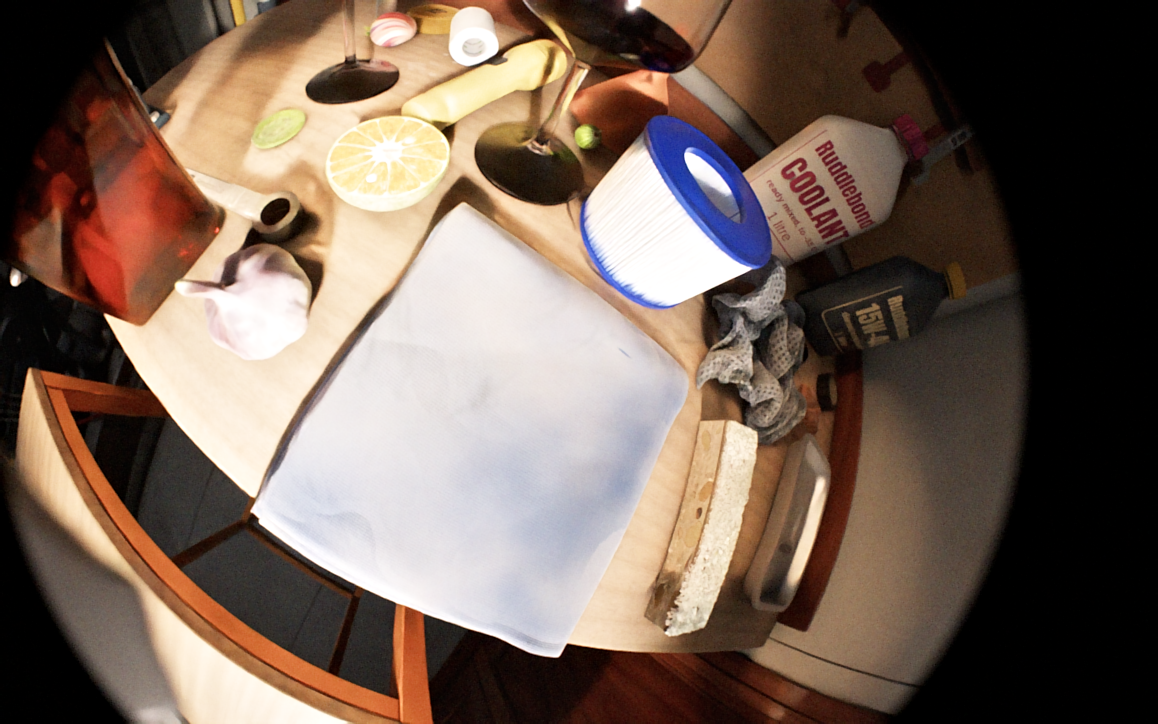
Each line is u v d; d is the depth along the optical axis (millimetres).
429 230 159
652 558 165
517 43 225
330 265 140
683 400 176
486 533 136
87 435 333
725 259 122
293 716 71
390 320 139
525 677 610
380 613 821
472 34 160
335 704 91
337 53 162
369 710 101
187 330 109
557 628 127
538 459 150
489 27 160
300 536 109
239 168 128
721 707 206
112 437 437
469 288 152
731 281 233
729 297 186
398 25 149
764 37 108
